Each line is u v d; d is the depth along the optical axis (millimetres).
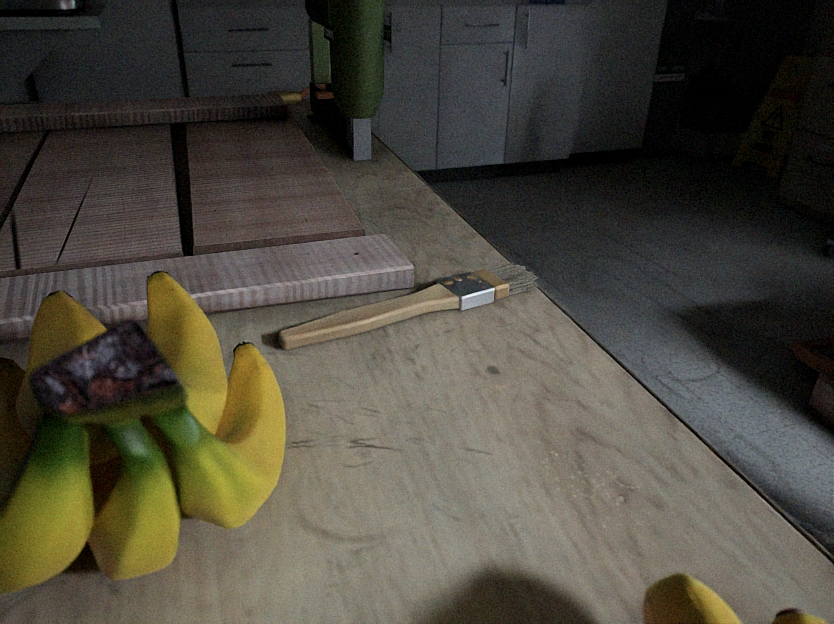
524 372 414
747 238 2983
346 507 313
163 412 213
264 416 318
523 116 3471
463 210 3222
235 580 277
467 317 473
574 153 3855
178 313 335
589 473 337
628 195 3461
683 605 215
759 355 2132
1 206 592
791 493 1596
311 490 323
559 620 263
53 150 747
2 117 800
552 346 442
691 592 220
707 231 3047
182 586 274
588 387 402
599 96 3650
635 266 2701
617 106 3714
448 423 369
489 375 411
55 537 201
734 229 3075
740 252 2846
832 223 3133
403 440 356
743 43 4292
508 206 3283
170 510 227
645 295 2480
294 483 326
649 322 2304
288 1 2842
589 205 3318
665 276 2625
